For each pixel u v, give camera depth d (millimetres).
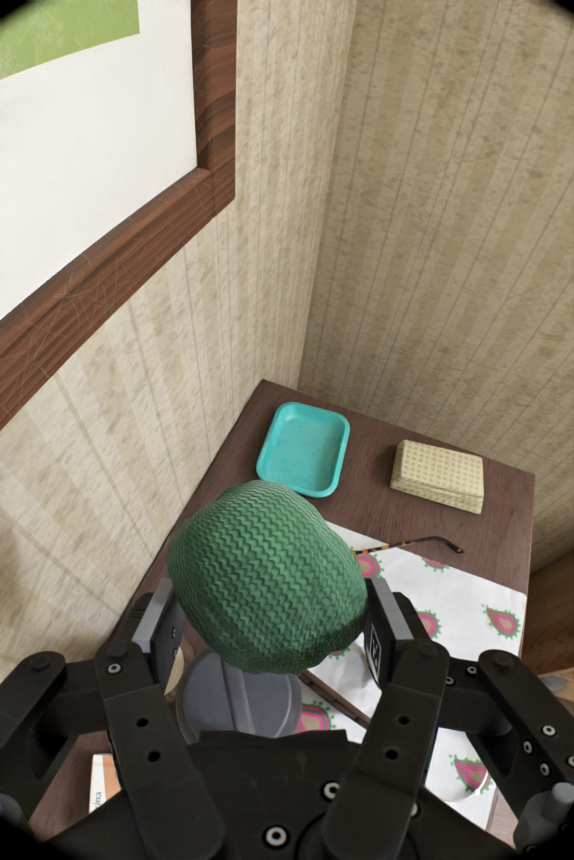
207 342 392
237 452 543
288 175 433
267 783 73
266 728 185
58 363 185
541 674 948
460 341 713
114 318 248
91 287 188
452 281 638
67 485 261
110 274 197
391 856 52
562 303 596
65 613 309
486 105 452
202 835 55
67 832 59
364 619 137
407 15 409
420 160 527
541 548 1084
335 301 744
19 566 238
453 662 111
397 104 486
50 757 91
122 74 164
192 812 59
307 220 562
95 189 179
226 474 523
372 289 700
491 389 763
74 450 256
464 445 900
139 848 58
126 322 261
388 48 443
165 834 54
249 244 404
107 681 96
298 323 736
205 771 75
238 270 401
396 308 710
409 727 79
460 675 106
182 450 428
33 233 157
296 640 122
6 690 89
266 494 129
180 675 370
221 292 382
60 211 166
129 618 130
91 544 315
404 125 502
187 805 60
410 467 519
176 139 219
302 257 606
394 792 63
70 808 312
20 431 206
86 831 59
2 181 135
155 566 450
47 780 87
